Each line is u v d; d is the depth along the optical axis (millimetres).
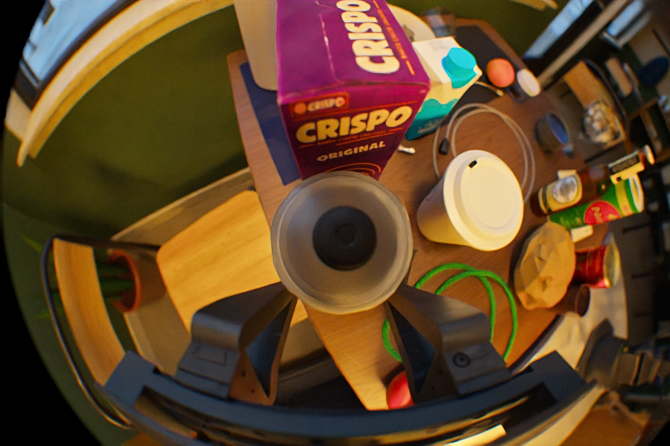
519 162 363
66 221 290
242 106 292
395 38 91
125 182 468
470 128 359
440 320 67
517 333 268
